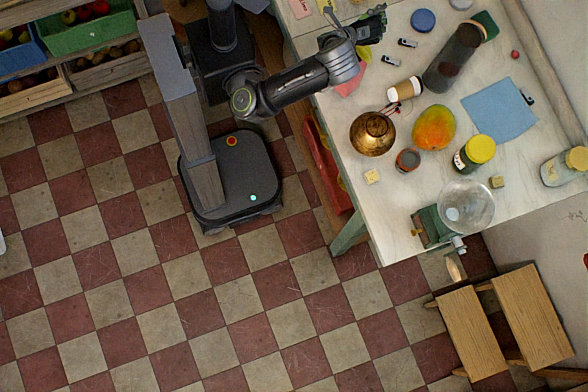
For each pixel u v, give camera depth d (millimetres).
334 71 1192
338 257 2476
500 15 1741
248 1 1013
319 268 2467
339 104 1690
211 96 1377
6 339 2407
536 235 2065
